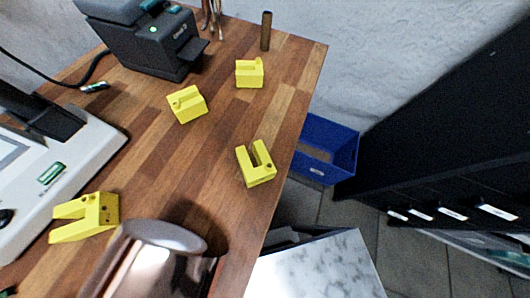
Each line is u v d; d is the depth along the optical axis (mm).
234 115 252
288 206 1029
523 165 319
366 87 743
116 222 177
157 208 189
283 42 345
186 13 235
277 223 983
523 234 533
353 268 321
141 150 220
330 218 1007
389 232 985
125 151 218
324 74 780
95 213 157
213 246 175
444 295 854
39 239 169
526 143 298
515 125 322
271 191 203
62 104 249
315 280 310
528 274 796
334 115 981
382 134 777
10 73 248
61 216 157
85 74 280
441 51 522
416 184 532
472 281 886
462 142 411
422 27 496
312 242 339
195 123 243
